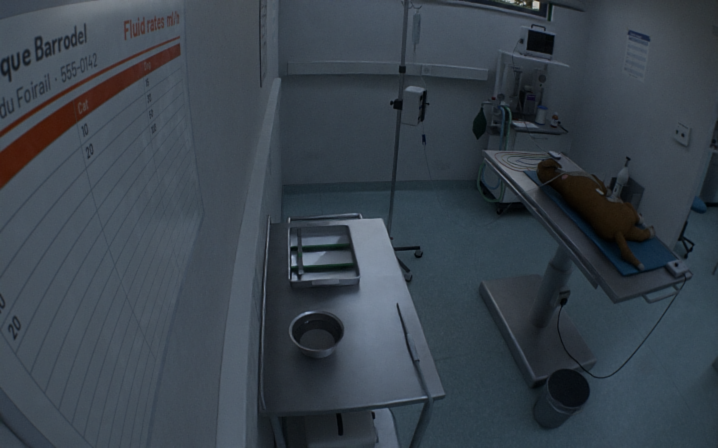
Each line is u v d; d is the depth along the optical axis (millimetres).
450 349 2071
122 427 204
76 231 188
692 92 1903
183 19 391
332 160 3379
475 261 2768
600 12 2763
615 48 2694
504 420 1649
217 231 654
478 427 1627
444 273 2646
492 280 2449
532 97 3045
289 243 1309
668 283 1189
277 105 1939
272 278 1201
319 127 3207
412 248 2730
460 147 3486
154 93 324
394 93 3144
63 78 162
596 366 1882
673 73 2063
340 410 825
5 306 111
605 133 3058
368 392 863
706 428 1269
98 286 212
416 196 3566
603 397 1682
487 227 3164
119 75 242
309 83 3001
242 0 879
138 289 281
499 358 2002
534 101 3067
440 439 1581
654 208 2492
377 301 1136
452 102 3250
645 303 2313
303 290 1163
